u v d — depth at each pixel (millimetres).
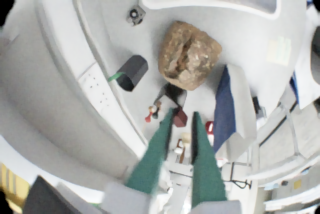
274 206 691
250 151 2116
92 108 299
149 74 398
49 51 151
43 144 122
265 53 181
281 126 1069
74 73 219
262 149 1546
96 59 318
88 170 255
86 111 319
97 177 251
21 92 95
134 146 574
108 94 346
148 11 229
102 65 350
